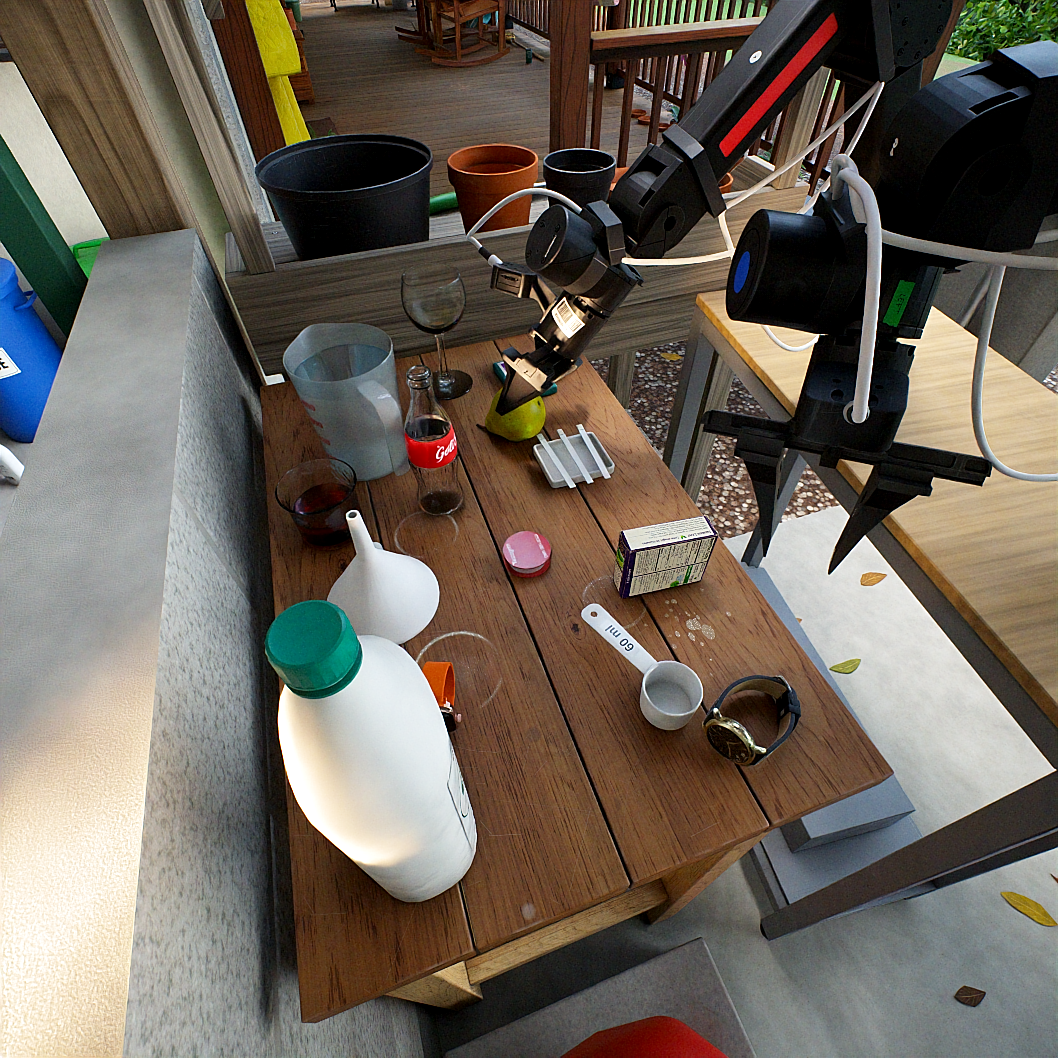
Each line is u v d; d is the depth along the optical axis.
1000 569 0.533
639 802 0.442
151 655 0.363
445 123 4.580
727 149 0.522
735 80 0.501
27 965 0.260
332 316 0.826
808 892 0.995
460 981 0.747
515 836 0.428
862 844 1.042
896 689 1.393
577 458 0.681
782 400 0.722
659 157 0.532
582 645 0.532
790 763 0.459
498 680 0.511
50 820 0.300
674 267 0.955
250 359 0.951
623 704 0.494
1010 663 0.480
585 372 0.819
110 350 0.599
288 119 2.334
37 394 1.958
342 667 0.230
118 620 0.381
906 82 0.539
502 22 5.754
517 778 0.455
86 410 0.532
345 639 0.228
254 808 0.452
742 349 0.790
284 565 0.600
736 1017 0.821
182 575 0.436
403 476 0.685
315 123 4.598
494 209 0.606
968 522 0.571
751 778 0.452
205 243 0.892
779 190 0.918
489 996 1.027
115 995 0.253
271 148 2.073
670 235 0.549
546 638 0.538
